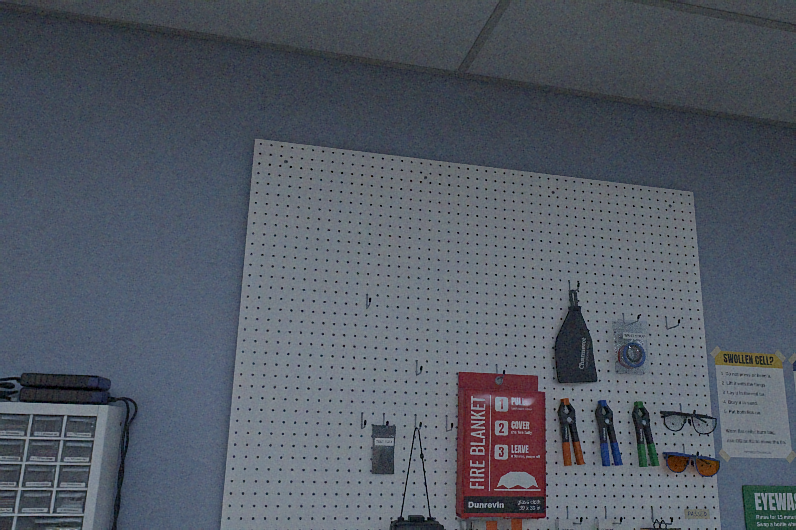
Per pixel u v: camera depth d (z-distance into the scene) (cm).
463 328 160.7
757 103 189.3
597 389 165.2
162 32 162.2
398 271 160.2
